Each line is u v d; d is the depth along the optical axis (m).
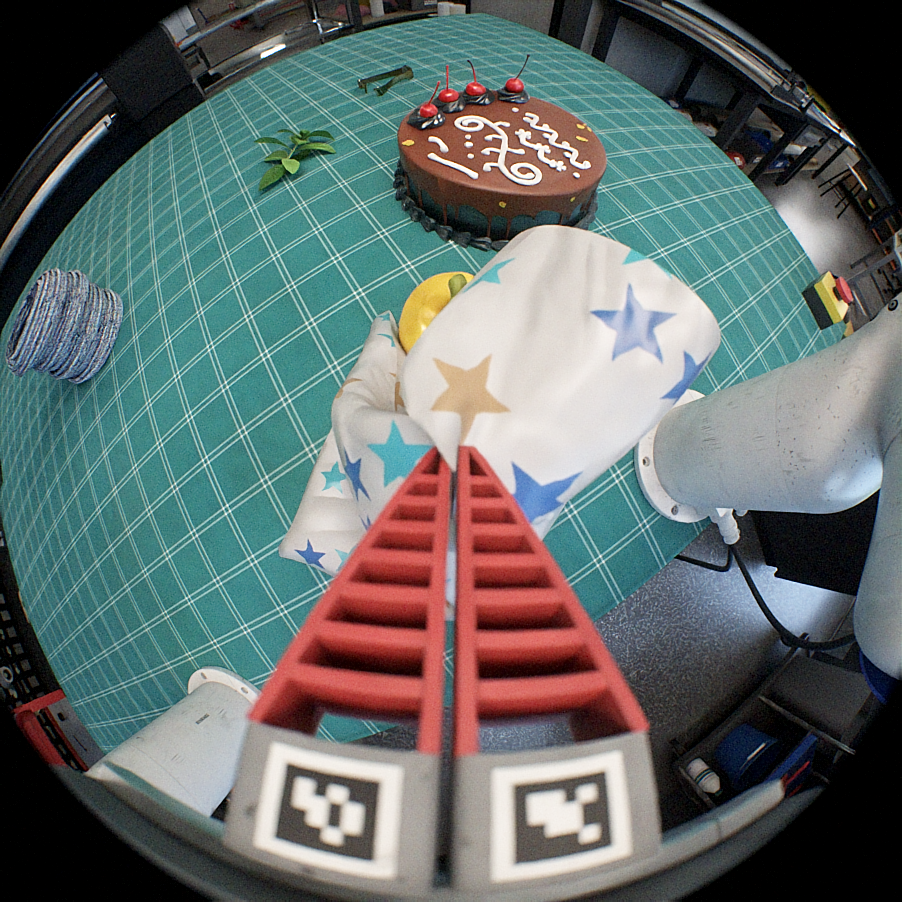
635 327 0.093
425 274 0.307
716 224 0.317
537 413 0.103
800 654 0.817
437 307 0.237
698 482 0.218
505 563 0.063
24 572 0.276
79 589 0.276
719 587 1.010
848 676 0.436
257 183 0.329
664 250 0.310
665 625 1.003
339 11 1.327
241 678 0.265
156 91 0.319
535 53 0.369
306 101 0.352
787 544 0.833
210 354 0.303
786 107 0.293
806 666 0.708
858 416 0.078
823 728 0.378
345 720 0.265
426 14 1.366
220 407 0.297
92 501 0.289
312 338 0.302
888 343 0.052
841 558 0.555
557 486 0.107
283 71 0.376
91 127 0.248
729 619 0.993
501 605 0.055
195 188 0.335
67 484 0.292
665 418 0.273
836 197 1.322
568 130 0.246
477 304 0.119
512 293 0.115
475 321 0.115
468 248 0.310
